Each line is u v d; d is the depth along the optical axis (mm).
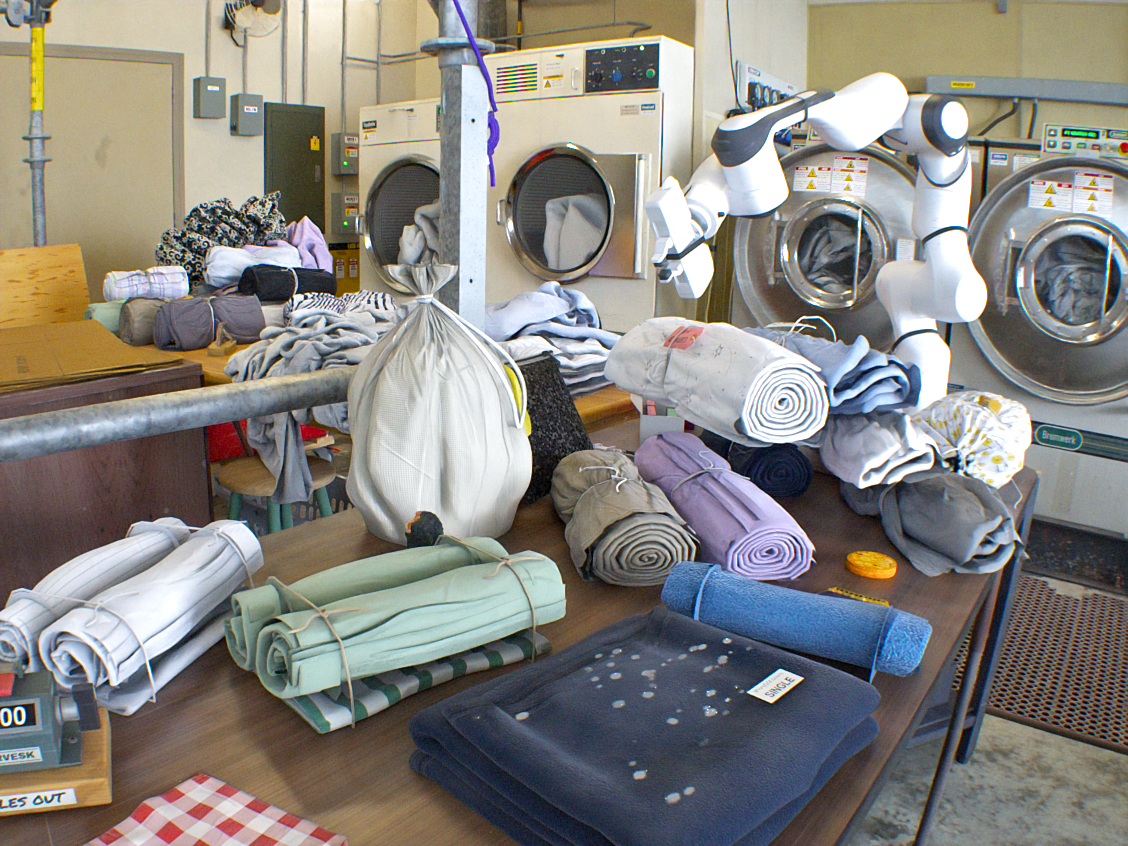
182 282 2681
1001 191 2579
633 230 3659
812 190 3047
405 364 972
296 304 2484
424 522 914
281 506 2313
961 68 3939
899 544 1013
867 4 4177
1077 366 2532
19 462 1281
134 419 1011
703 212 1395
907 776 1684
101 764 549
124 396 1408
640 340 1170
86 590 723
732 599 781
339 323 1742
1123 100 3348
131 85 4759
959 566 963
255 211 3401
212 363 2093
